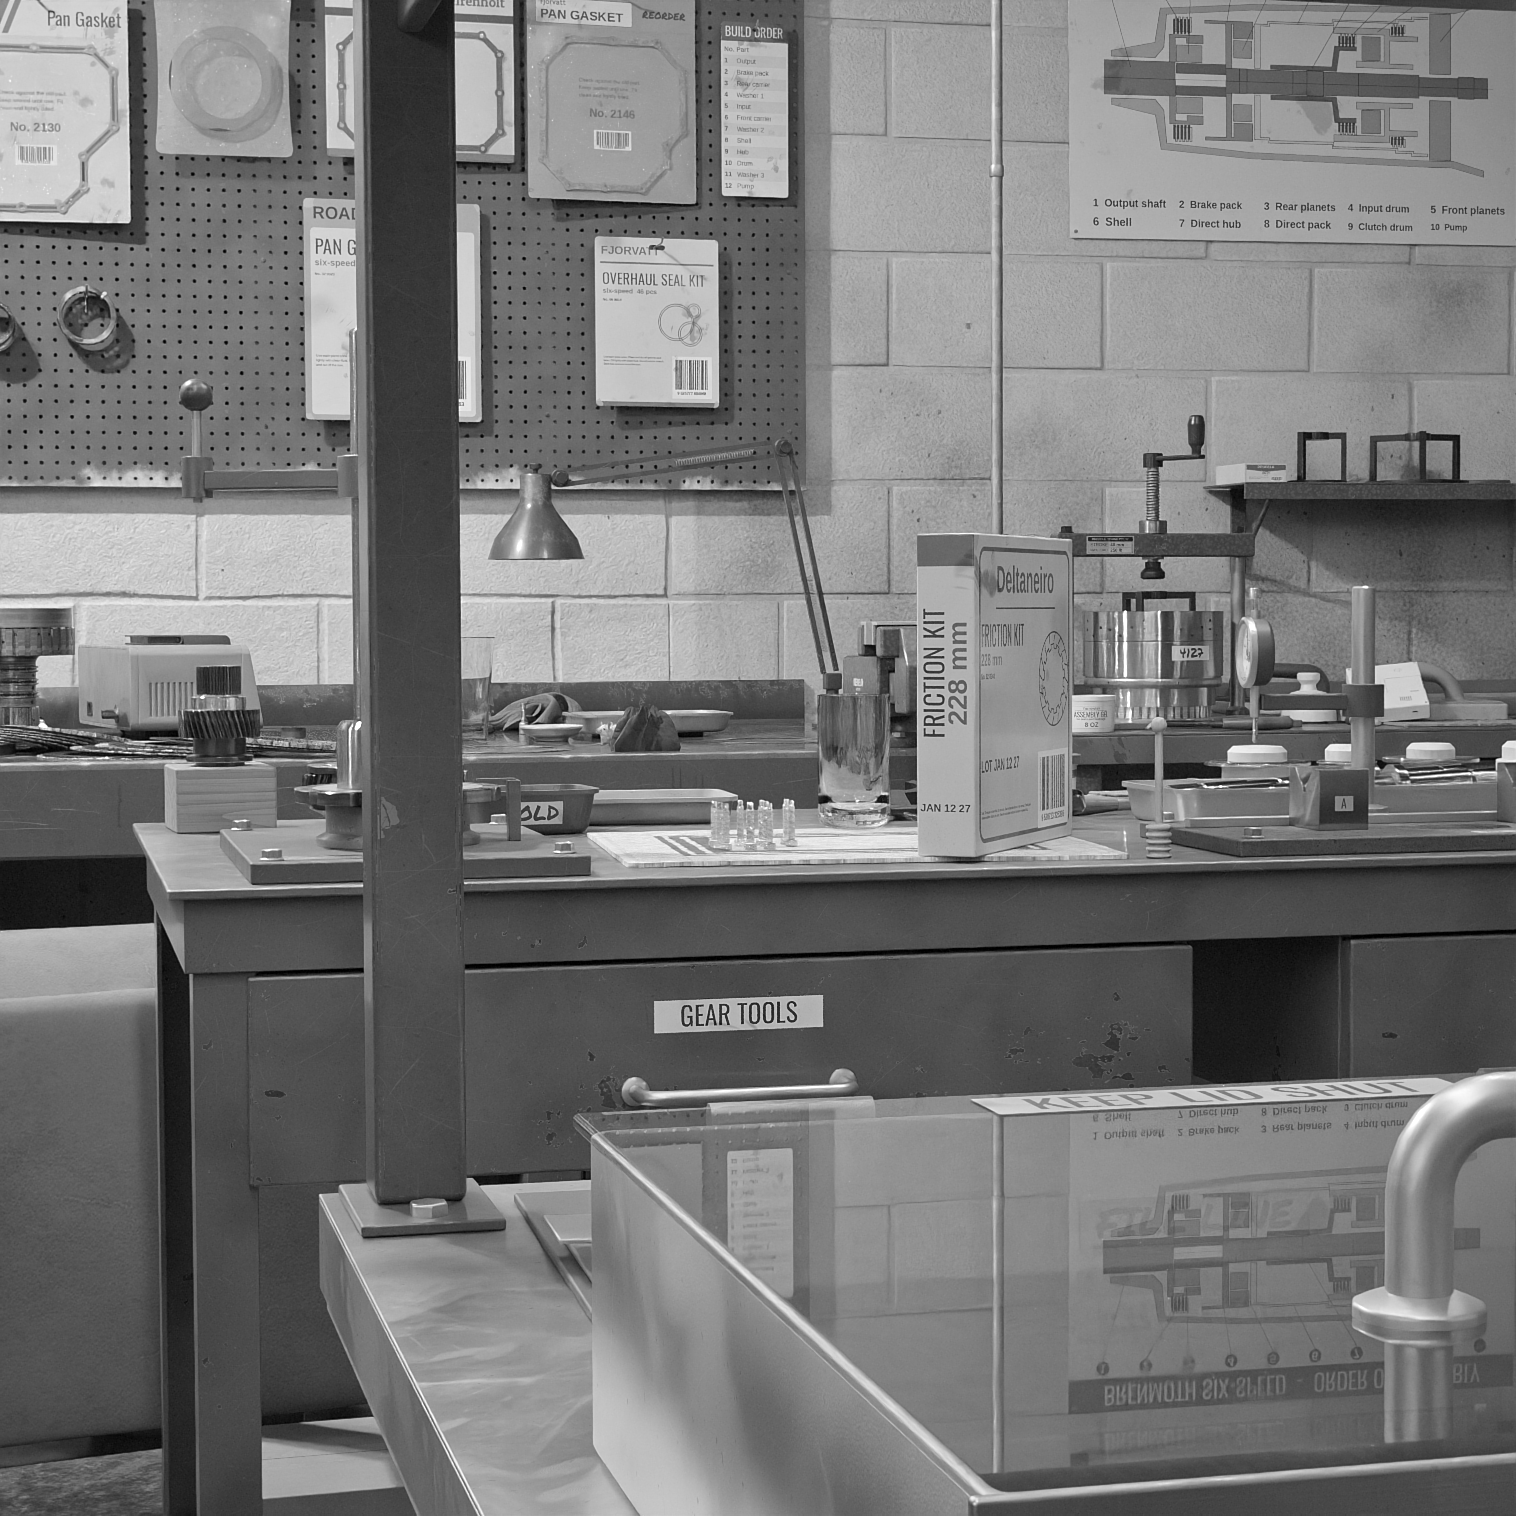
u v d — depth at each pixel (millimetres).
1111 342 5440
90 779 3974
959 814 2308
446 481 961
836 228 5306
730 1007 2238
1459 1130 485
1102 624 5015
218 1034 2154
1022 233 5390
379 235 953
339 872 2171
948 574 2302
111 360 4986
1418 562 5604
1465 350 5608
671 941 2225
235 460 5042
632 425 5202
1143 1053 2319
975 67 5354
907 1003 2271
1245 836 2366
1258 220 5492
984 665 2318
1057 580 2484
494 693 5184
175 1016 2796
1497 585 5644
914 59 5326
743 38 5203
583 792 2621
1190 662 4983
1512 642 5658
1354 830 2443
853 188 5310
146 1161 2920
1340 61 5516
